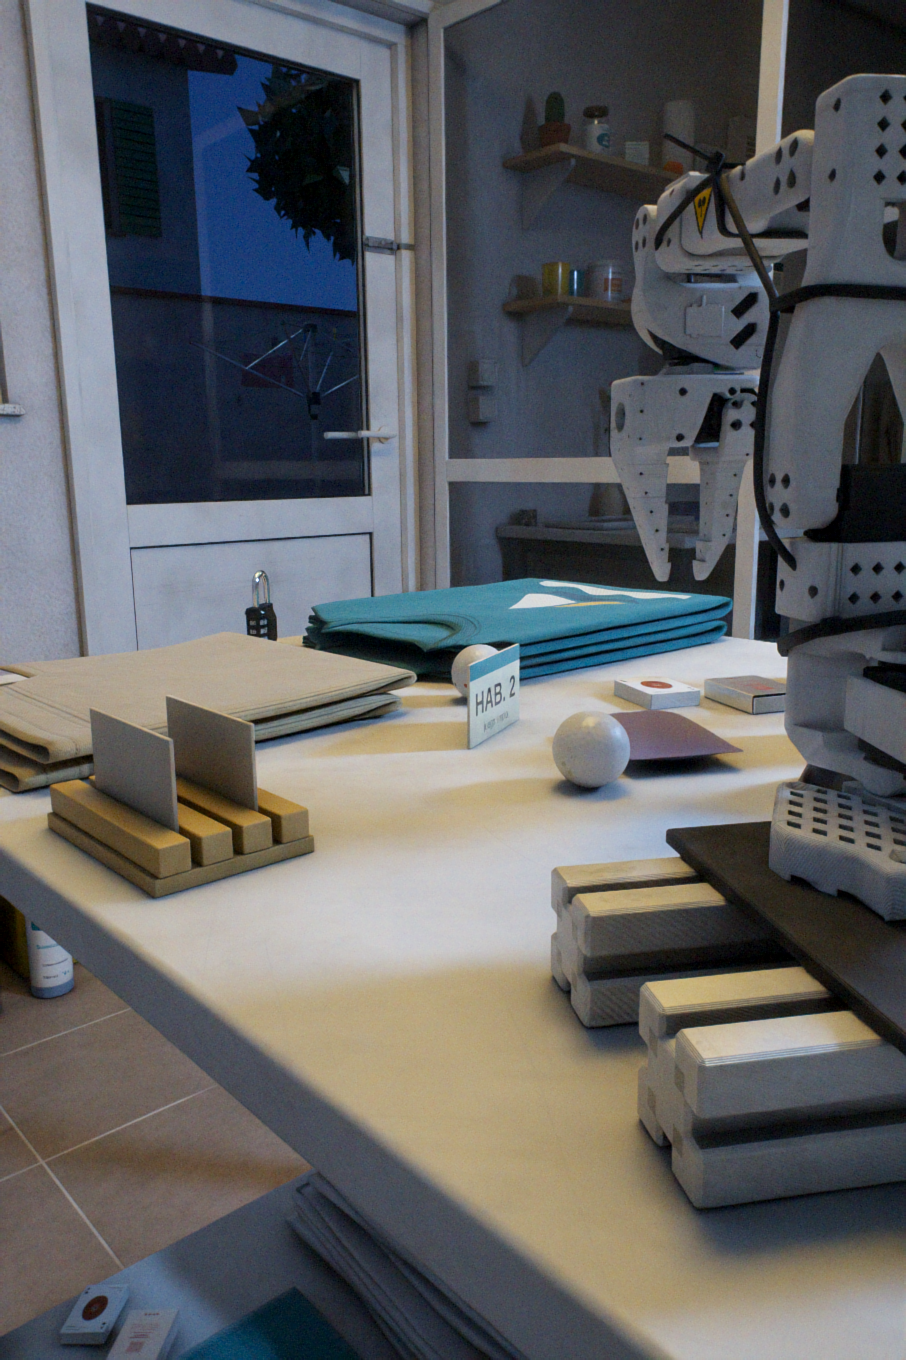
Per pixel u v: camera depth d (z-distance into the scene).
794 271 3.998
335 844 0.503
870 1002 0.262
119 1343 0.940
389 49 2.819
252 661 0.812
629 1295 0.232
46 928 0.473
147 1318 0.966
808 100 3.894
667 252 0.478
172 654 0.847
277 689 0.711
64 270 2.229
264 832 0.474
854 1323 0.225
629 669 0.910
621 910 0.332
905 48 4.260
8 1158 1.532
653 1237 0.249
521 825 0.526
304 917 0.423
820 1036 0.258
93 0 2.317
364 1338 0.965
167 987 0.380
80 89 2.324
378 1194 0.290
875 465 0.365
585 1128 0.289
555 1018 0.345
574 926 0.342
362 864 0.478
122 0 2.357
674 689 0.777
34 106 2.170
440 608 1.035
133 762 0.487
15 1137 1.579
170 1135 1.576
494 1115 0.295
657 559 0.533
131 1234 1.378
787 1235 0.250
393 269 2.927
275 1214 1.121
